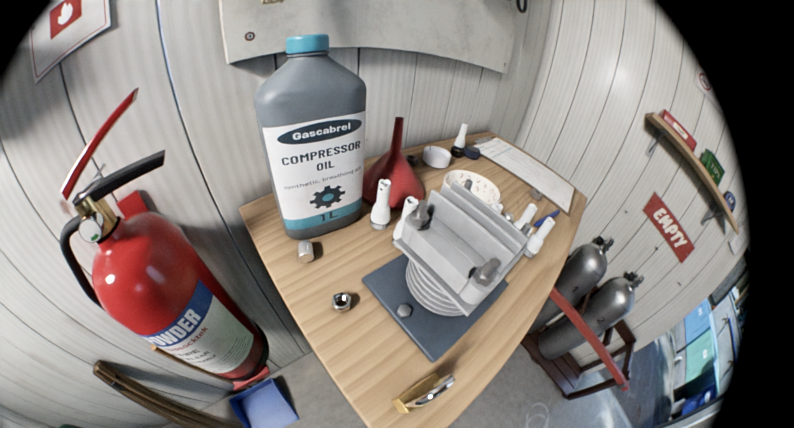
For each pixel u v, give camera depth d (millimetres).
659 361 638
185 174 254
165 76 149
